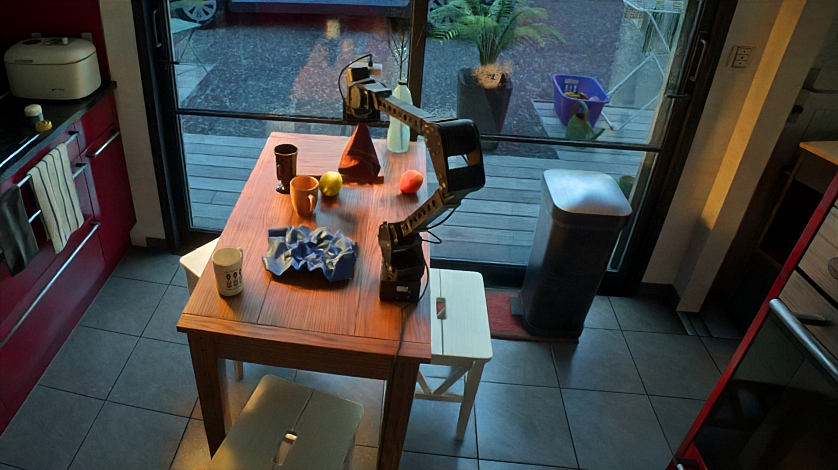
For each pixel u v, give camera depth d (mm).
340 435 1340
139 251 2749
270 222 1666
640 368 1960
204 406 1459
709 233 2022
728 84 1841
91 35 2248
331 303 1351
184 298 2442
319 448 1308
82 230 2202
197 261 1987
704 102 1879
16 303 1787
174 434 1818
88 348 2172
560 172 2027
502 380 1970
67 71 2102
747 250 2150
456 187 1000
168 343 2202
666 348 2035
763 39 1746
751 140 1818
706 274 2103
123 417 1878
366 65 1543
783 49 1668
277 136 2174
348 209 1716
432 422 1829
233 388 1997
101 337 2228
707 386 1863
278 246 1518
